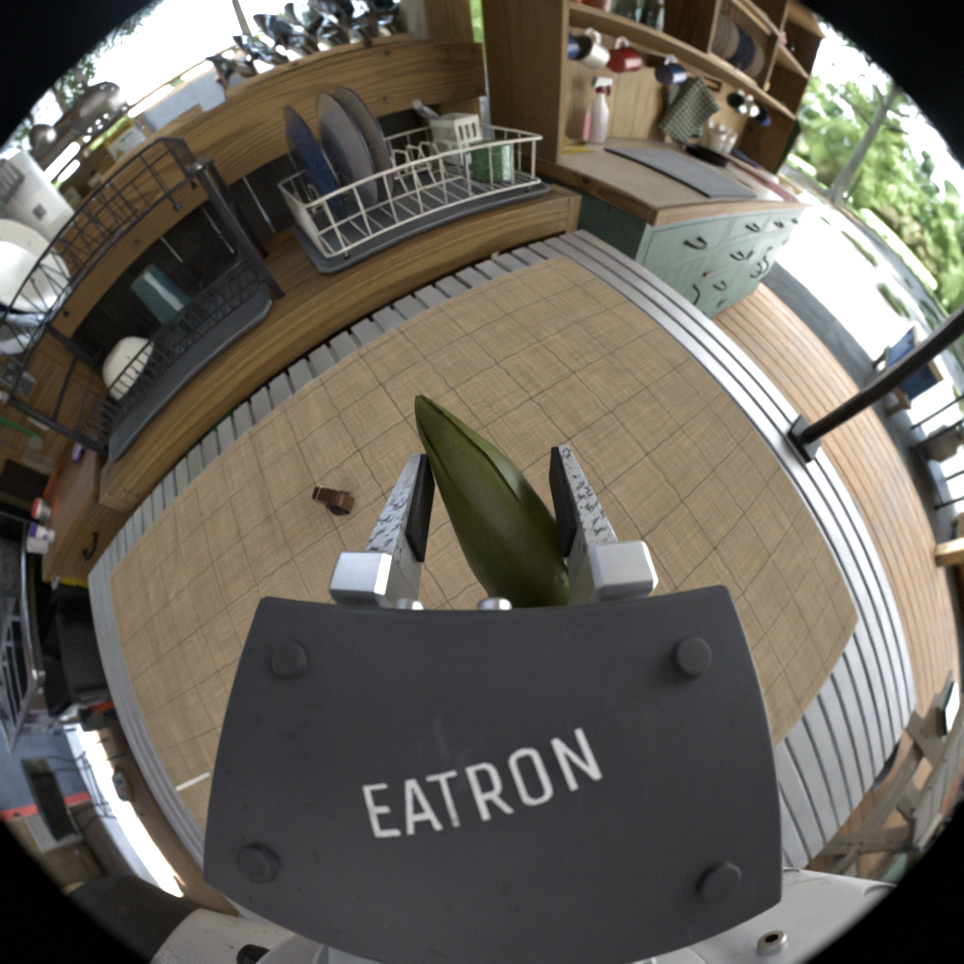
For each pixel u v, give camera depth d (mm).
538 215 476
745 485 309
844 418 230
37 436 316
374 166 335
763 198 529
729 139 639
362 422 376
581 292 424
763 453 319
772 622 252
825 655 219
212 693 275
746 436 328
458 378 384
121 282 402
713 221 567
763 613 258
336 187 319
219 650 295
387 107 400
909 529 848
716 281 956
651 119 602
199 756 239
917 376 725
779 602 258
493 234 475
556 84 319
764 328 1416
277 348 428
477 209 435
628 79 423
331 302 425
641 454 333
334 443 371
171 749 238
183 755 237
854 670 196
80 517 351
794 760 181
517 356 389
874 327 1447
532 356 387
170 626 306
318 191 345
